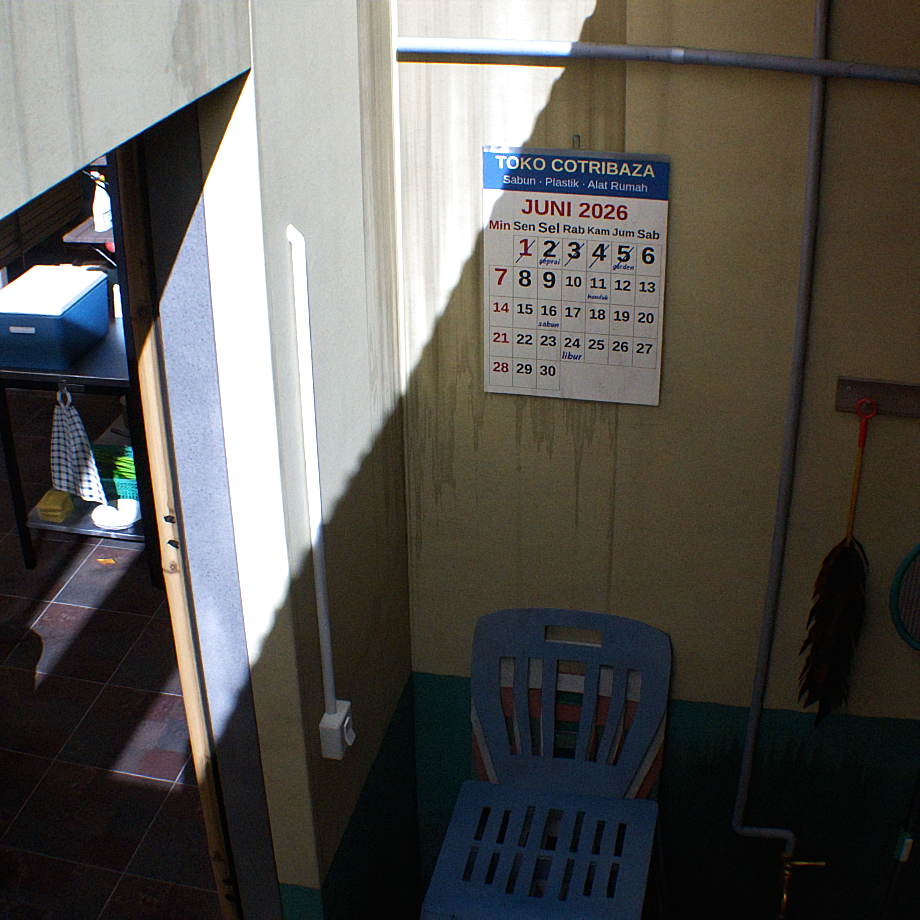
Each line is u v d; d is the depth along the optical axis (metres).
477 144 2.182
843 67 1.951
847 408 2.238
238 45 1.493
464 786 2.661
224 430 1.789
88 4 1.127
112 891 3.437
